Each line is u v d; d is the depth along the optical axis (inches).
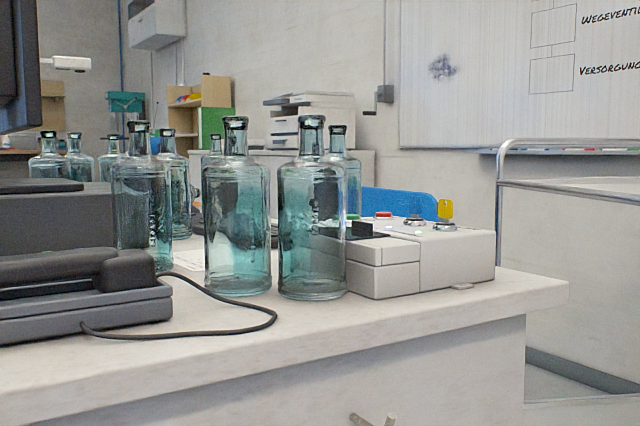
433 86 114.96
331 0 144.06
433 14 113.82
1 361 17.58
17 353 18.26
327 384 21.91
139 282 21.12
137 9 256.05
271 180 137.04
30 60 27.45
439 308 23.49
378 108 130.99
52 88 294.90
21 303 20.50
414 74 119.36
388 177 129.43
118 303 20.44
